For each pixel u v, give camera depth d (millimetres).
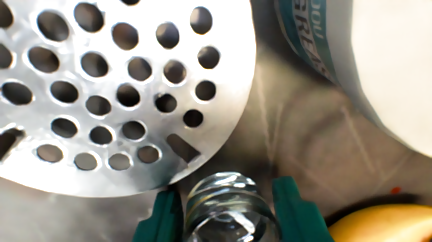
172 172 141
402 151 176
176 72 139
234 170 170
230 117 132
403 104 73
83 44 111
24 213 165
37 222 169
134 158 135
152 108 125
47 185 136
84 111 122
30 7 105
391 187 188
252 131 159
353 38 65
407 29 65
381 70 69
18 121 122
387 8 63
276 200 146
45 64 132
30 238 173
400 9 63
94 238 179
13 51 110
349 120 163
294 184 145
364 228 175
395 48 67
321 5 82
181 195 173
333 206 191
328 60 91
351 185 184
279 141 164
